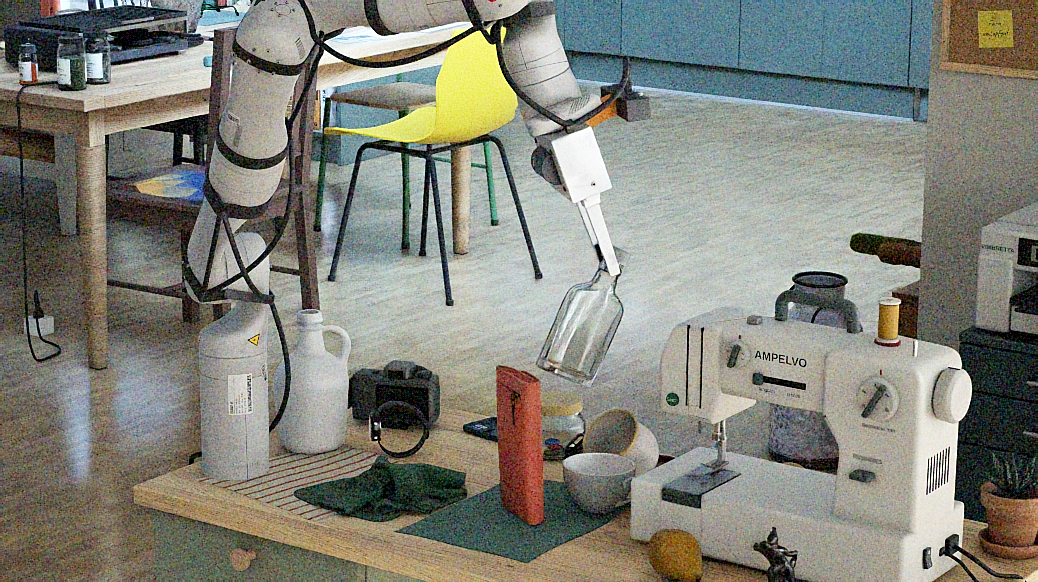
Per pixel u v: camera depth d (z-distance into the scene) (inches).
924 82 392.47
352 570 122.43
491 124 285.37
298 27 115.55
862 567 113.68
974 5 198.55
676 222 324.01
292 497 127.37
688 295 286.24
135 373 253.16
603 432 130.14
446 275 280.60
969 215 203.05
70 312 276.86
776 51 406.89
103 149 249.37
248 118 118.59
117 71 261.04
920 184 349.05
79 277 292.73
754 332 116.60
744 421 238.37
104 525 208.32
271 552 125.42
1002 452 181.08
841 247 310.58
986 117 200.40
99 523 208.80
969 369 181.27
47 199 335.38
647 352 262.23
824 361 114.23
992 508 118.92
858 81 399.24
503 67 110.75
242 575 126.96
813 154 370.18
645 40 421.23
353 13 115.42
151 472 222.10
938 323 206.73
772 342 115.75
